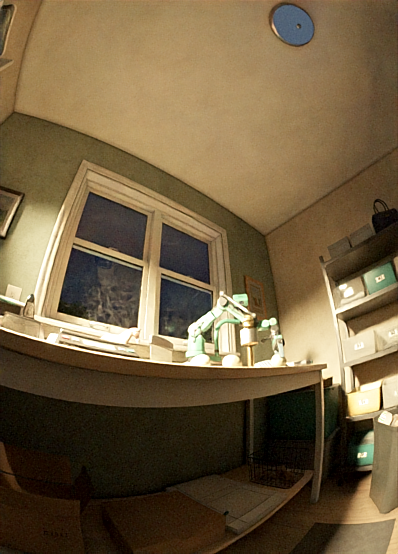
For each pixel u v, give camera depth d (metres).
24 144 1.038
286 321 2.031
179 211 1.721
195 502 0.614
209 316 1.106
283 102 1.121
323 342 1.614
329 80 0.835
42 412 0.732
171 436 1.057
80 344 0.438
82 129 1.352
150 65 0.969
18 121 1.033
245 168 1.723
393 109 0.721
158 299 1.421
